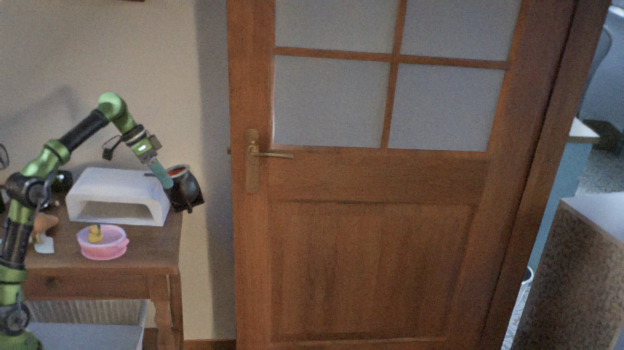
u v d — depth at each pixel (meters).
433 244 2.254
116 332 1.835
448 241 2.257
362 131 1.953
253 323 2.333
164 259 1.820
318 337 2.443
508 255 2.385
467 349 2.616
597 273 2.180
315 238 2.152
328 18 1.730
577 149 2.926
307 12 1.711
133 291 1.879
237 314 2.294
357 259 2.237
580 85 2.014
